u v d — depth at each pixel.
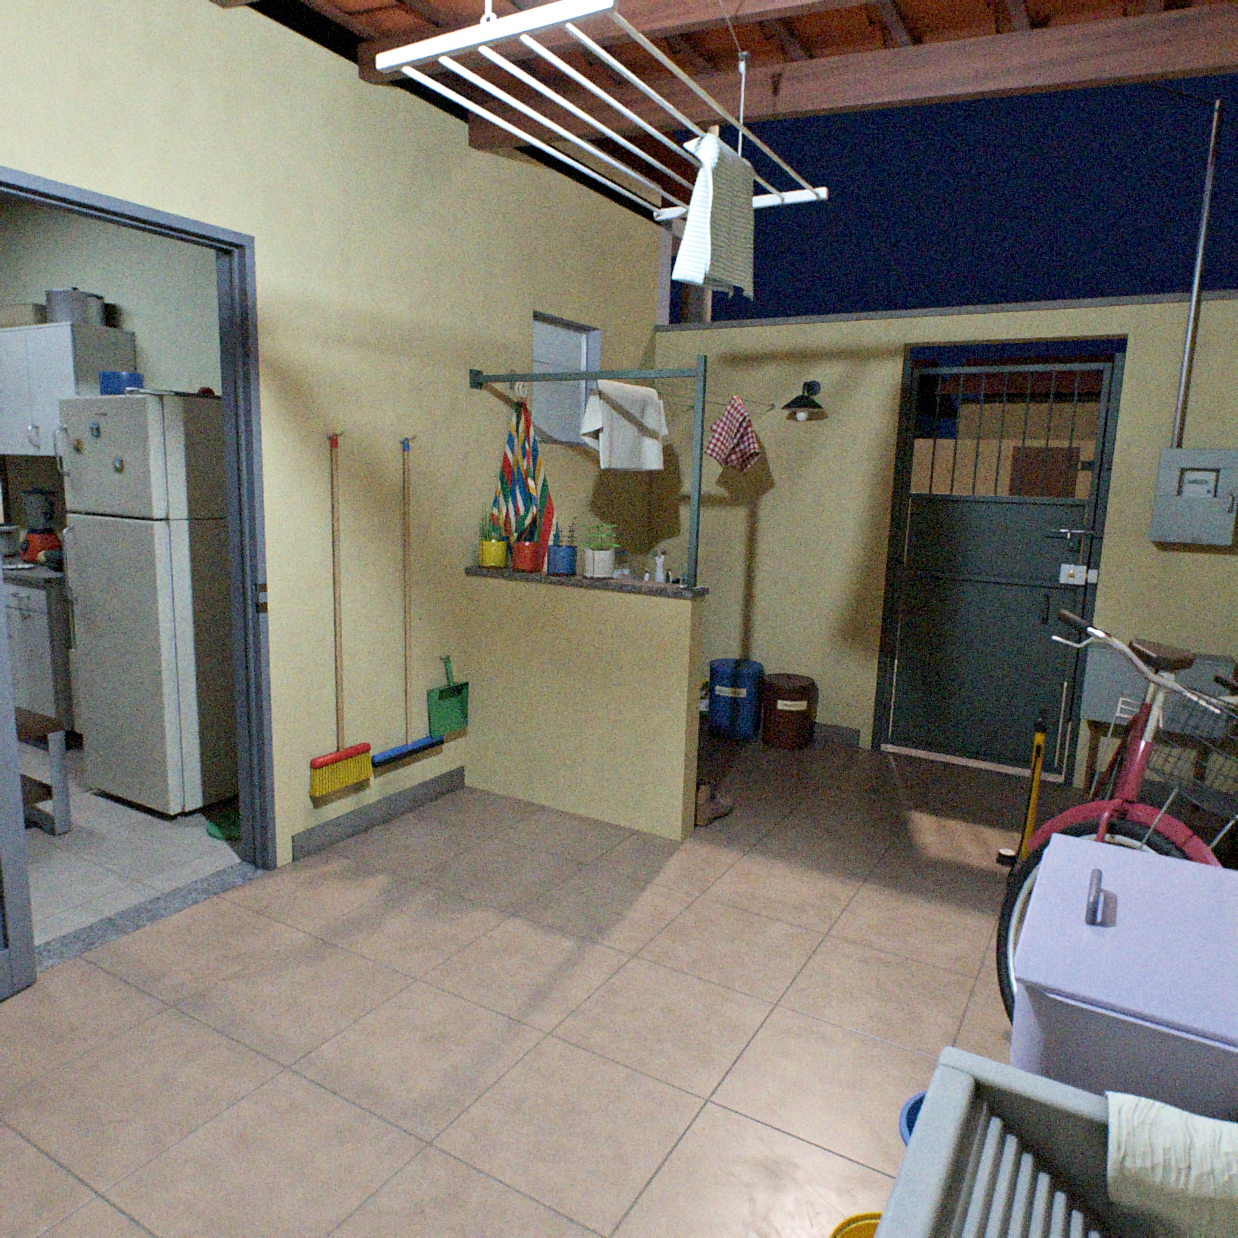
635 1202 1.776
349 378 3.210
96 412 3.405
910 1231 0.706
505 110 3.492
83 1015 2.311
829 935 2.832
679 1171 1.857
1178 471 3.791
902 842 3.569
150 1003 2.370
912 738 4.689
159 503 3.317
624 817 3.637
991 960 2.711
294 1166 1.838
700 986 2.527
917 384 4.425
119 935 2.700
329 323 3.106
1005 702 4.433
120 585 3.475
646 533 5.269
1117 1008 0.954
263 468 2.942
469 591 3.899
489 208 3.755
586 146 2.244
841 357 4.585
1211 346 3.791
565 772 3.761
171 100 2.540
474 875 3.168
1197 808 4.029
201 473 3.451
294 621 3.122
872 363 4.511
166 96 2.526
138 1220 1.697
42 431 4.384
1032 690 4.363
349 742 3.411
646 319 4.986
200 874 3.111
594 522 4.755
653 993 2.486
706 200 2.207
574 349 4.575
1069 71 2.528
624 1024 2.343
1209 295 3.754
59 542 4.755
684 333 5.010
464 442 3.786
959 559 4.457
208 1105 2.004
